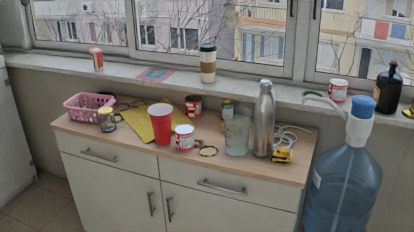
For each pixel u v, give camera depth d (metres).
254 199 1.316
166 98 1.758
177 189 1.452
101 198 1.704
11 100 2.086
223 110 1.557
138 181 1.526
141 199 1.578
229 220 1.421
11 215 2.116
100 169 1.596
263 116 1.233
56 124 1.581
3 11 2.079
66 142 1.608
